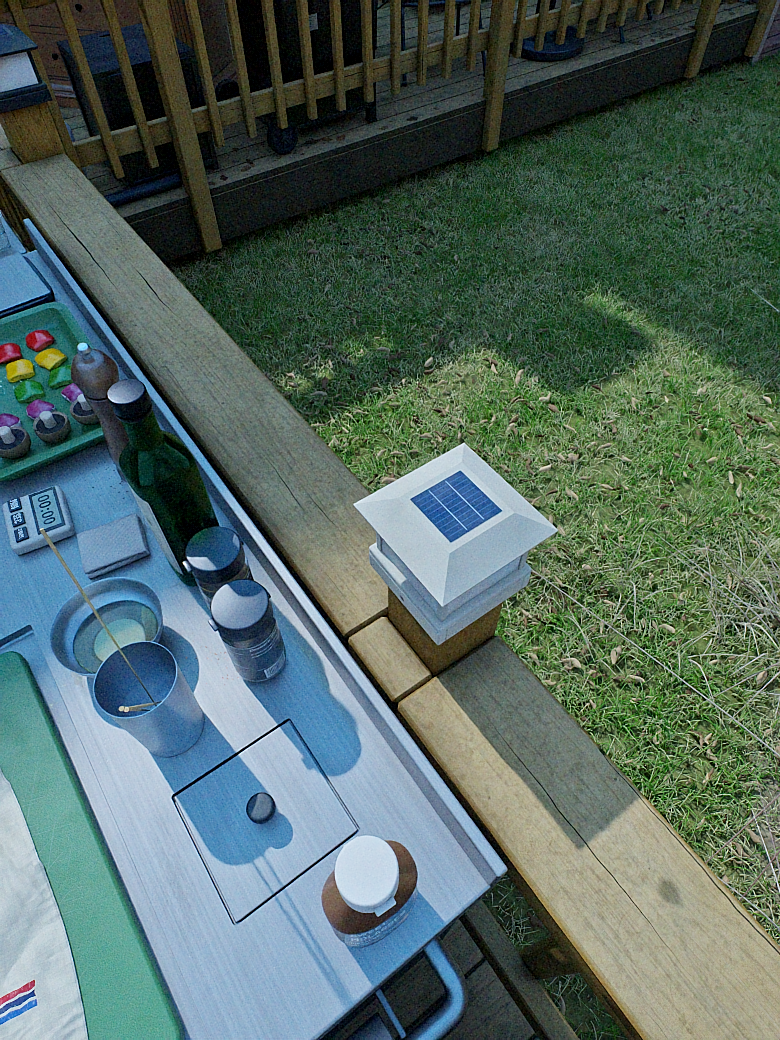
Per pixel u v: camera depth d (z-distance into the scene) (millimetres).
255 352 2941
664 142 4169
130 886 584
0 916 553
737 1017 517
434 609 584
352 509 820
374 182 3625
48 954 537
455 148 3799
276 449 882
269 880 576
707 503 2413
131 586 712
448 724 657
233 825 603
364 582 757
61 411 923
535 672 2004
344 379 2828
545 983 1552
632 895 567
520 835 596
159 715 559
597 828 599
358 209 3709
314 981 532
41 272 1132
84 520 812
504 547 545
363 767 633
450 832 598
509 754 639
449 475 578
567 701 1972
